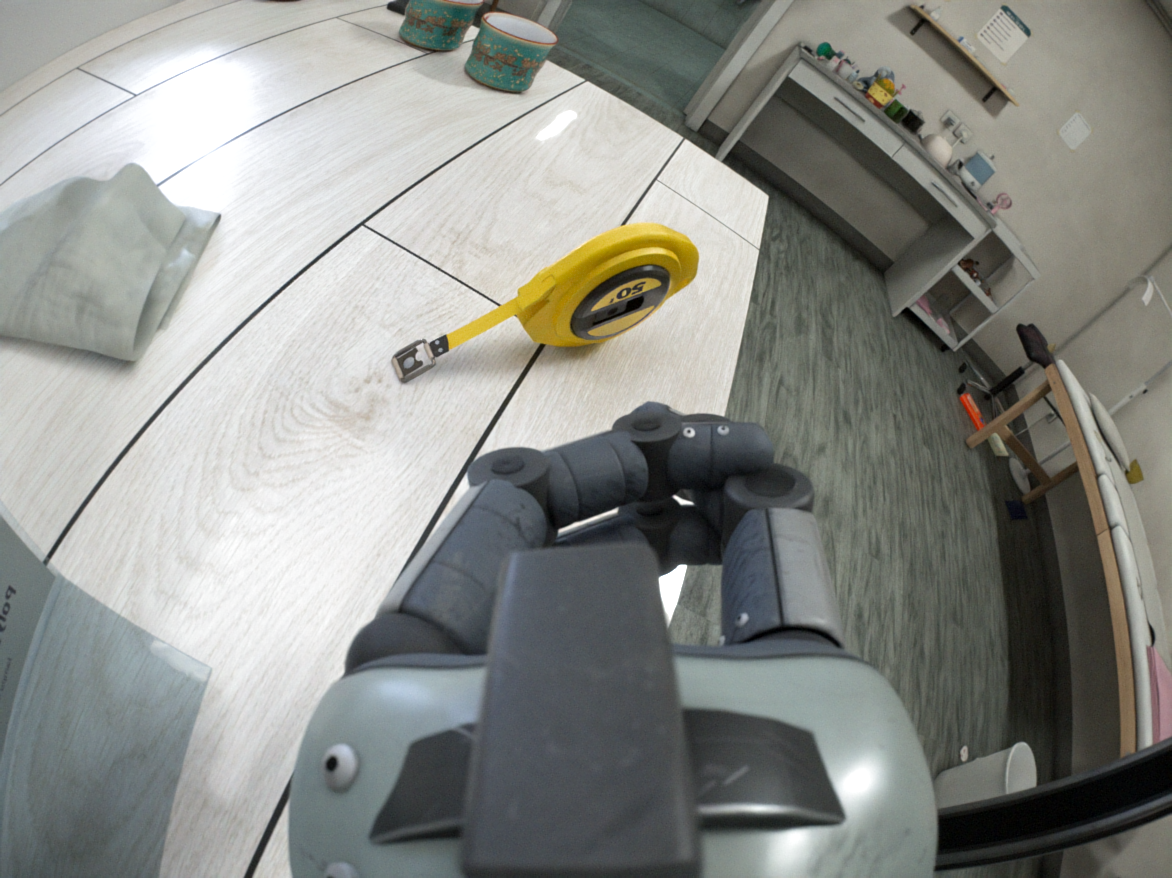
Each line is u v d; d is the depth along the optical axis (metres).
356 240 0.338
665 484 0.133
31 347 0.194
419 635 0.078
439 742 0.051
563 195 0.466
